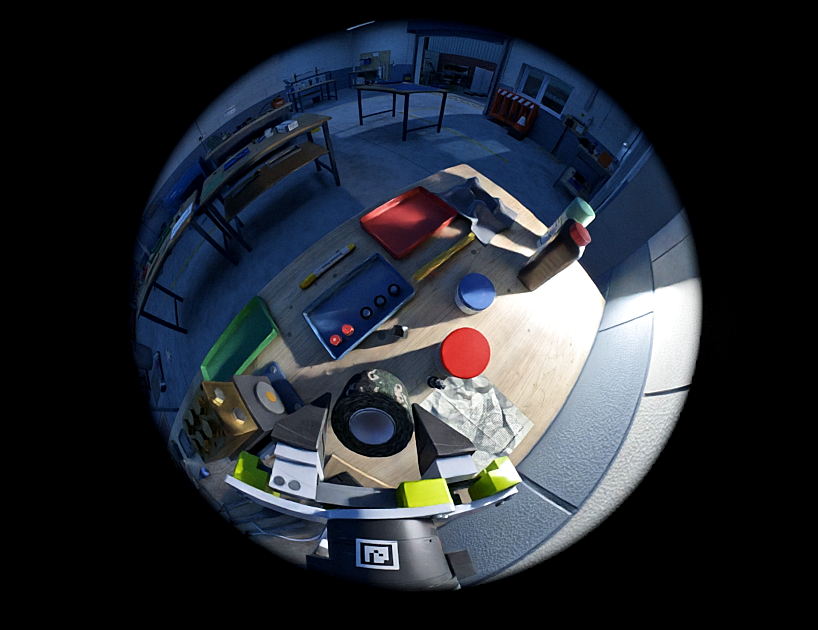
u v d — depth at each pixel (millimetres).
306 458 64
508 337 385
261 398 227
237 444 150
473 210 453
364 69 3084
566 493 129
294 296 377
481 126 2572
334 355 343
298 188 1655
